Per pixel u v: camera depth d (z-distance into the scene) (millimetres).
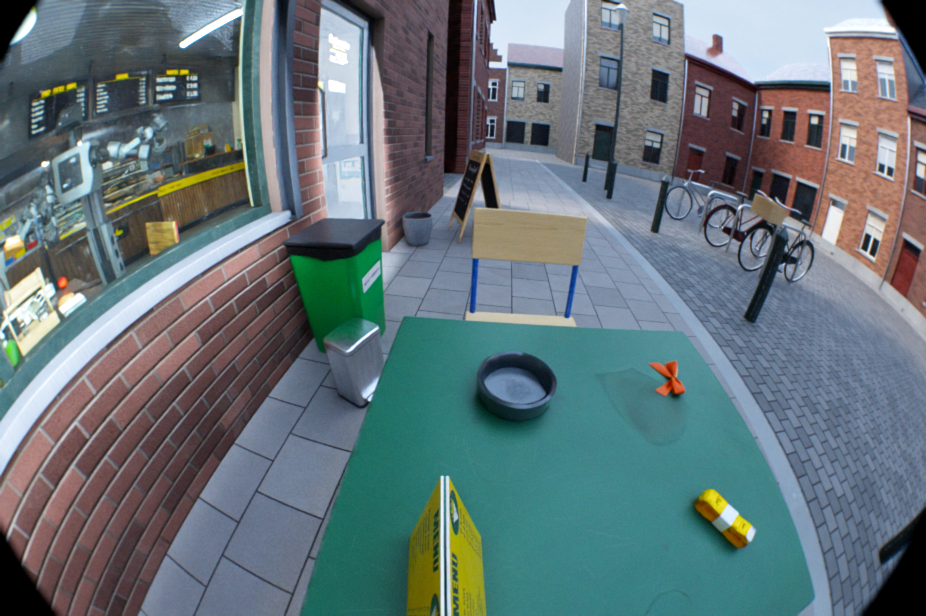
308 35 1045
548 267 2601
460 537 156
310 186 1435
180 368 738
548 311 1982
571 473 301
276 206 1229
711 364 1477
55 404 243
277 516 760
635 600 159
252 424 1081
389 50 1973
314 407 1219
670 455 304
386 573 201
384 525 245
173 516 569
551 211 4435
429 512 174
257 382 1163
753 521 186
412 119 2883
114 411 449
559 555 217
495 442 343
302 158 1315
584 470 303
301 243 1191
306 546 691
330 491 889
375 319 1560
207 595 413
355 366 1136
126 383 510
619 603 161
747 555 152
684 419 351
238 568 548
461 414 380
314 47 1126
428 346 499
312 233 1283
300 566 625
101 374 422
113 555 244
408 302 2025
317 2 989
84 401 347
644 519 237
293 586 558
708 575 154
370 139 2230
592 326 1839
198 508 680
